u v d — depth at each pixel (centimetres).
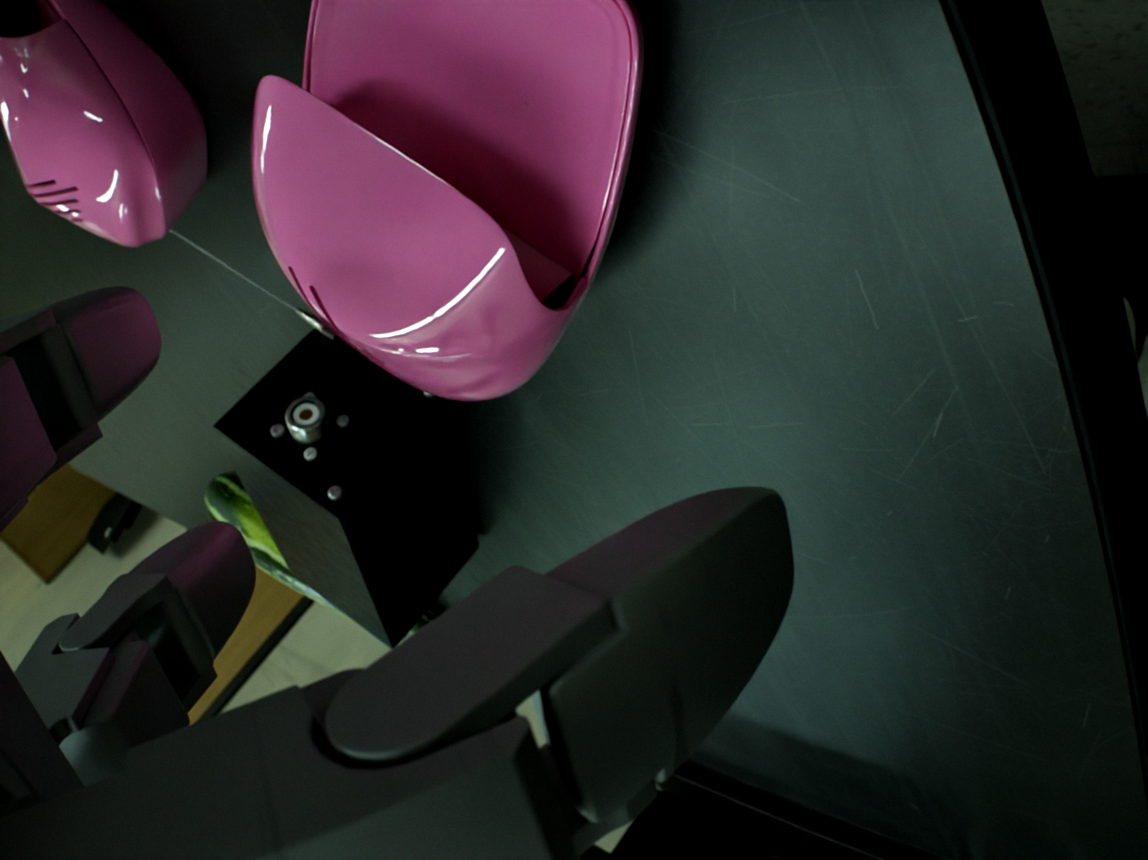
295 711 8.2
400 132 23.2
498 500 43.3
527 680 8.1
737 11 16.8
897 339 20.7
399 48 21.3
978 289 18.2
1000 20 15.1
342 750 7.6
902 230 18.4
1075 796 31.0
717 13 17.1
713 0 17.0
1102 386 19.4
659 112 20.0
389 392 36.8
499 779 7.1
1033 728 29.4
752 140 19.0
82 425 16.2
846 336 21.7
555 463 36.6
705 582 9.6
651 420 29.9
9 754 9.6
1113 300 19.7
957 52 14.7
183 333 55.7
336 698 8.2
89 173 30.6
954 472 22.8
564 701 8.3
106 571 346.2
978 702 30.4
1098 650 24.1
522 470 39.0
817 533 28.8
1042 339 18.1
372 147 19.8
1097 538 21.1
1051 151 16.8
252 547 67.1
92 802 7.5
